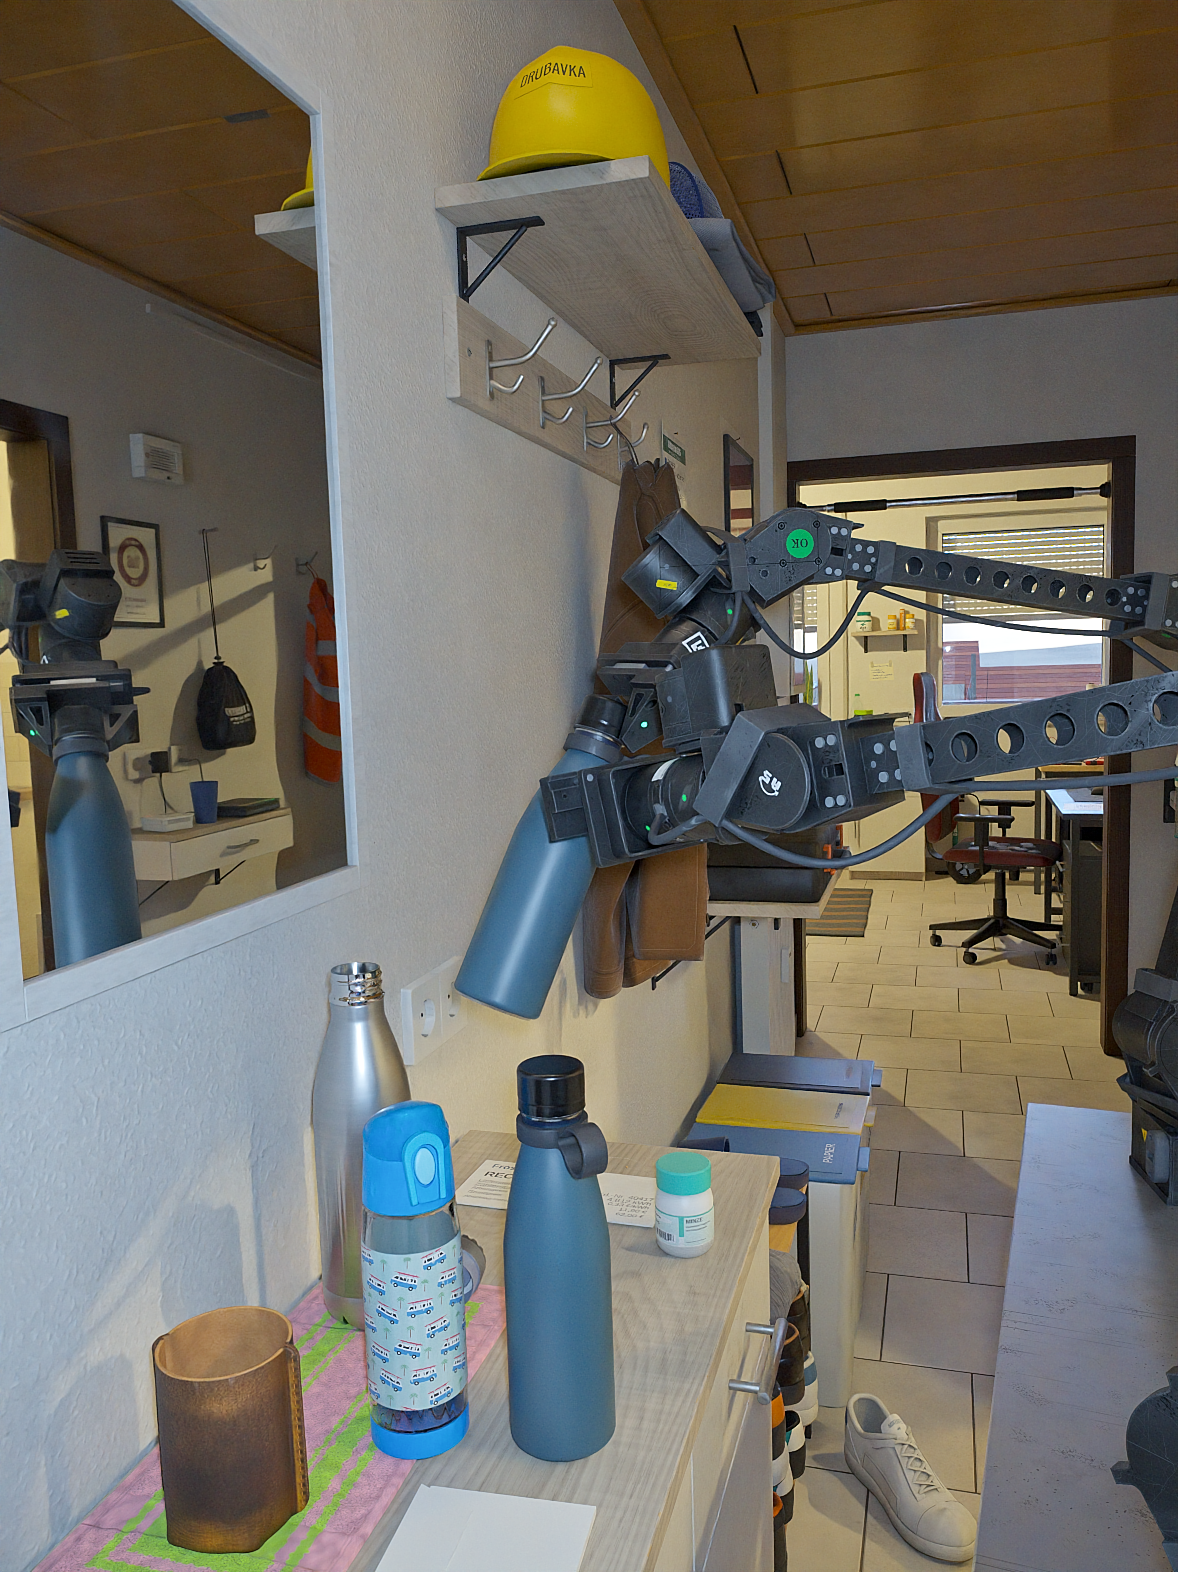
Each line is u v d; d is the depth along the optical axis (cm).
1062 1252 101.8
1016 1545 68.6
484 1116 142.6
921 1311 250.9
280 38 99.0
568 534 174.5
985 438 395.8
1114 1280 97.0
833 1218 214.3
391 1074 92.3
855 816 69.0
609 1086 195.6
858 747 66.6
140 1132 81.7
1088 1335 89.4
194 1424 69.2
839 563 100.0
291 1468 72.6
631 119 128.2
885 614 746.2
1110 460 388.6
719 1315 95.3
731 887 212.9
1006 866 541.1
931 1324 245.9
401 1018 120.9
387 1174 76.6
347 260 110.1
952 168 277.0
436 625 129.3
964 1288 259.4
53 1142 73.7
